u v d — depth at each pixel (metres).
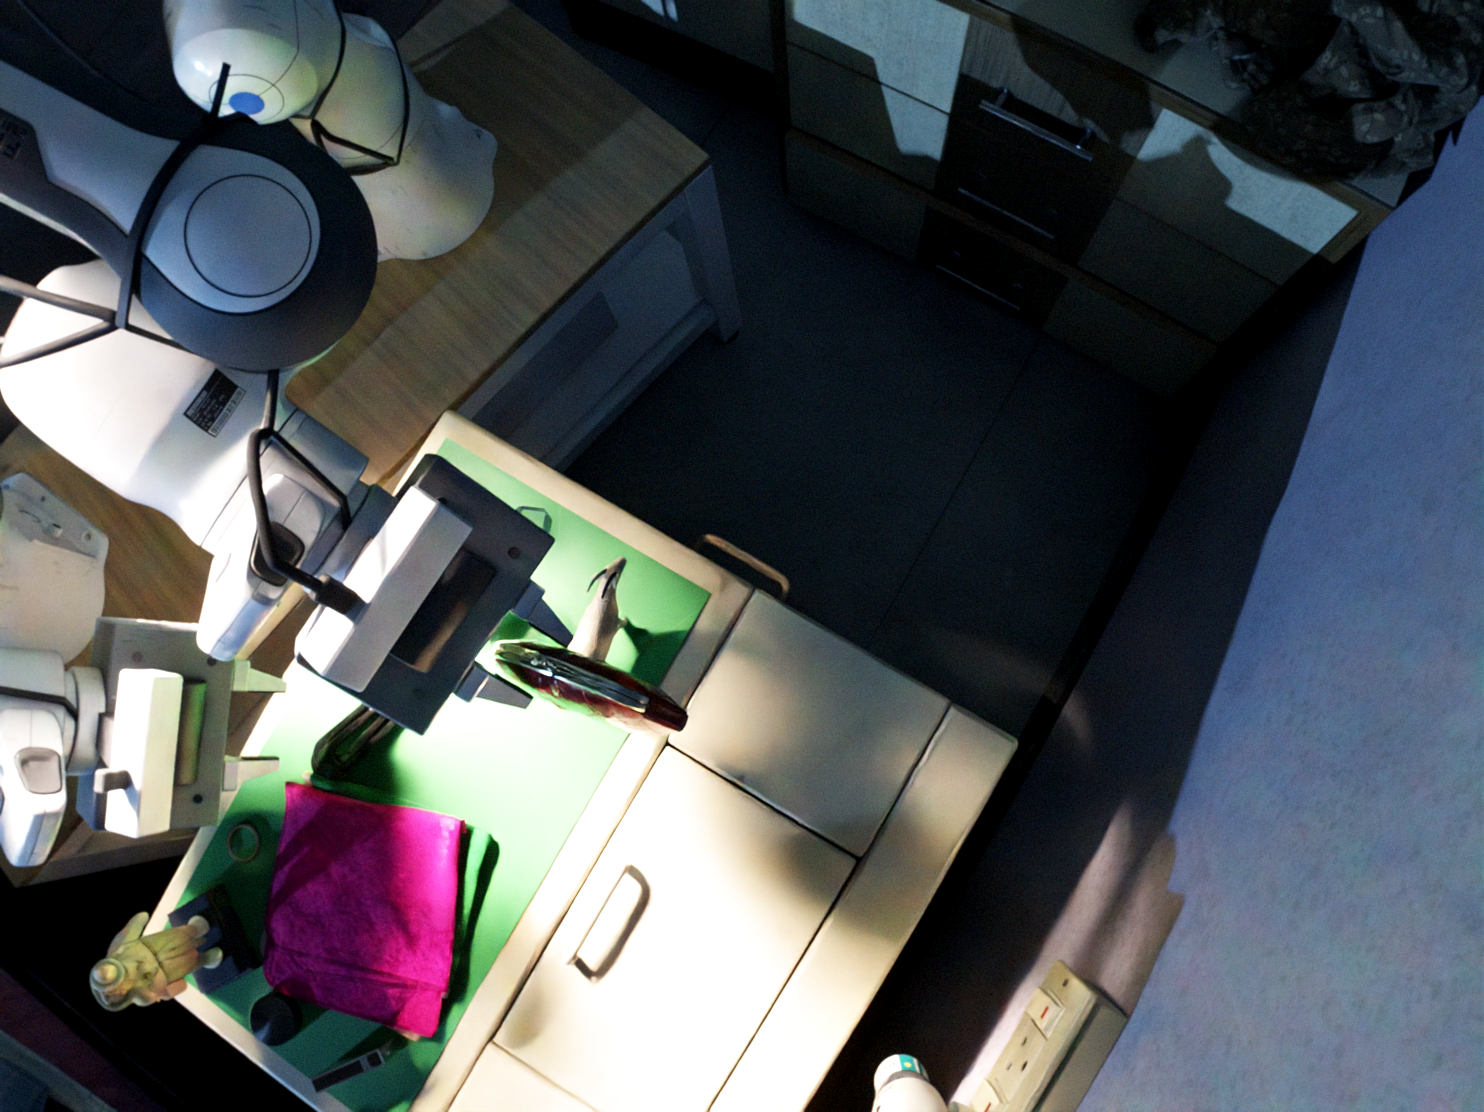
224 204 0.323
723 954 0.659
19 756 0.462
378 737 0.688
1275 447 0.833
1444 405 0.535
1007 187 1.038
